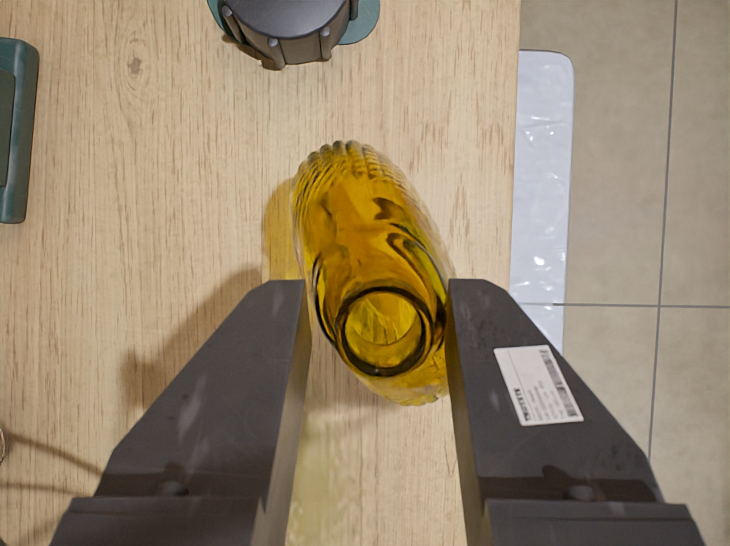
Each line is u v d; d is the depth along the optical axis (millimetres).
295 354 145
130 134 333
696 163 1145
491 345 140
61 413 345
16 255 337
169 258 339
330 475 352
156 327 342
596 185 1143
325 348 346
